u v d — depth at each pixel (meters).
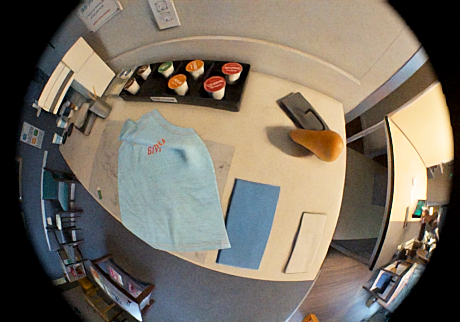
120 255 0.984
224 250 0.230
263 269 0.219
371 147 1.014
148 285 0.904
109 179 0.269
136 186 0.261
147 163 0.271
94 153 0.292
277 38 0.208
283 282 0.912
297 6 0.109
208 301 0.878
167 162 0.270
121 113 0.314
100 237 1.023
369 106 0.249
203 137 0.282
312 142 0.224
